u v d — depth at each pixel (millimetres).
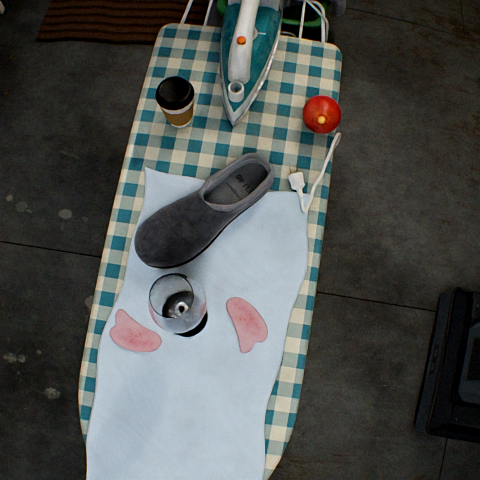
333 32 1967
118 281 916
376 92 1917
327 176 942
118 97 1931
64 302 1804
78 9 2010
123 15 1994
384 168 1864
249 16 842
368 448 1704
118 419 876
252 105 967
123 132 1905
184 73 982
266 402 876
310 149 950
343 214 1837
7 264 1831
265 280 911
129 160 953
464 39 1964
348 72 1933
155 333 892
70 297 1807
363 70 1934
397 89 1919
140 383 886
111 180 1874
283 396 879
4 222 1858
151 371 889
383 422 1717
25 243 1843
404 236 1821
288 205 932
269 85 974
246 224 927
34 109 1934
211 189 915
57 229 1848
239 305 897
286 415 873
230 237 923
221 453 864
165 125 963
